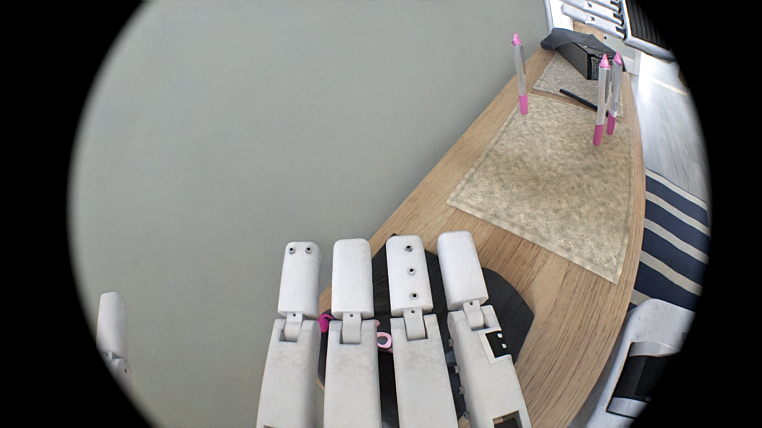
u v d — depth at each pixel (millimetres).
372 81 245
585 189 225
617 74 160
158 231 139
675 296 462
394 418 135
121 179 101
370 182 300
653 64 1454
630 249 163
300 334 68
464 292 78
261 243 223
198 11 95
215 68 133
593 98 311
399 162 323
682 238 562
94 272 84
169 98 114
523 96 287
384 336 168
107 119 75
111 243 100
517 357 162
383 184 317
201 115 142
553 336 159
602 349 127
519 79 271
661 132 949
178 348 168
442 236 94
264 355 268
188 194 155
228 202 186
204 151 155
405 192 355
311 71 195
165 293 152
